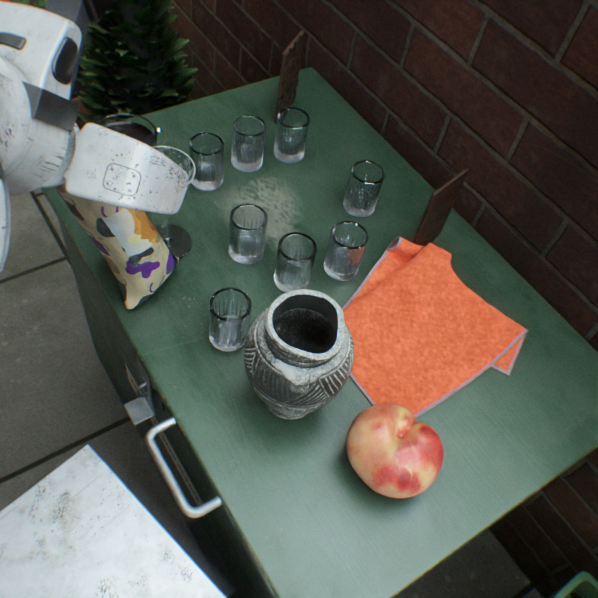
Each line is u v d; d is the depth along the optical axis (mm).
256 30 1233
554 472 676
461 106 854
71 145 485
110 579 639
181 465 897
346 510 626
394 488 589
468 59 812
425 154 955
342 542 607
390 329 749
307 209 863
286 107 967
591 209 744
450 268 787
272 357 572
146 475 1206
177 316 737
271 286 779
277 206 860
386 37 926
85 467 702
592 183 729
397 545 612
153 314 735
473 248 856
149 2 1068
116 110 1199
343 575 590
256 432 664
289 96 961
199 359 707
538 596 1159
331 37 1038
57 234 1524
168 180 497
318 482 640
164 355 705
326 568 592
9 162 402
